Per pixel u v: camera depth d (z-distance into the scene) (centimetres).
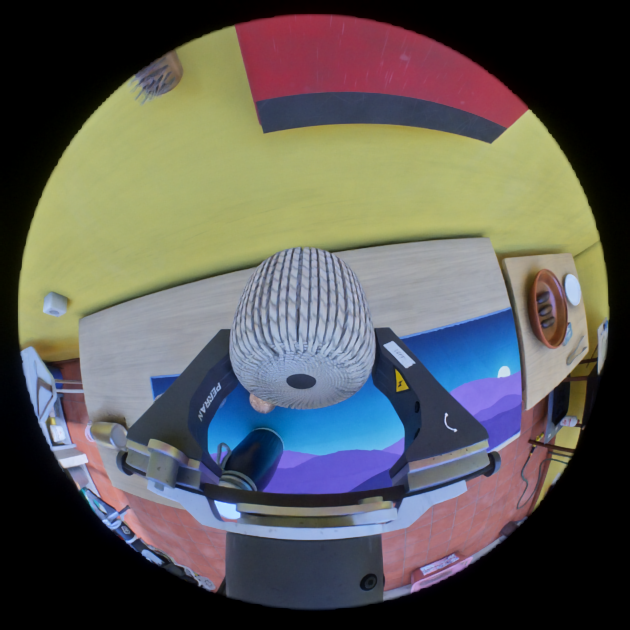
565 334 49.7
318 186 30.5
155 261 38.9
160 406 9.2
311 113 14.5
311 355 10.2
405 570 93.3
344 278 12.4
